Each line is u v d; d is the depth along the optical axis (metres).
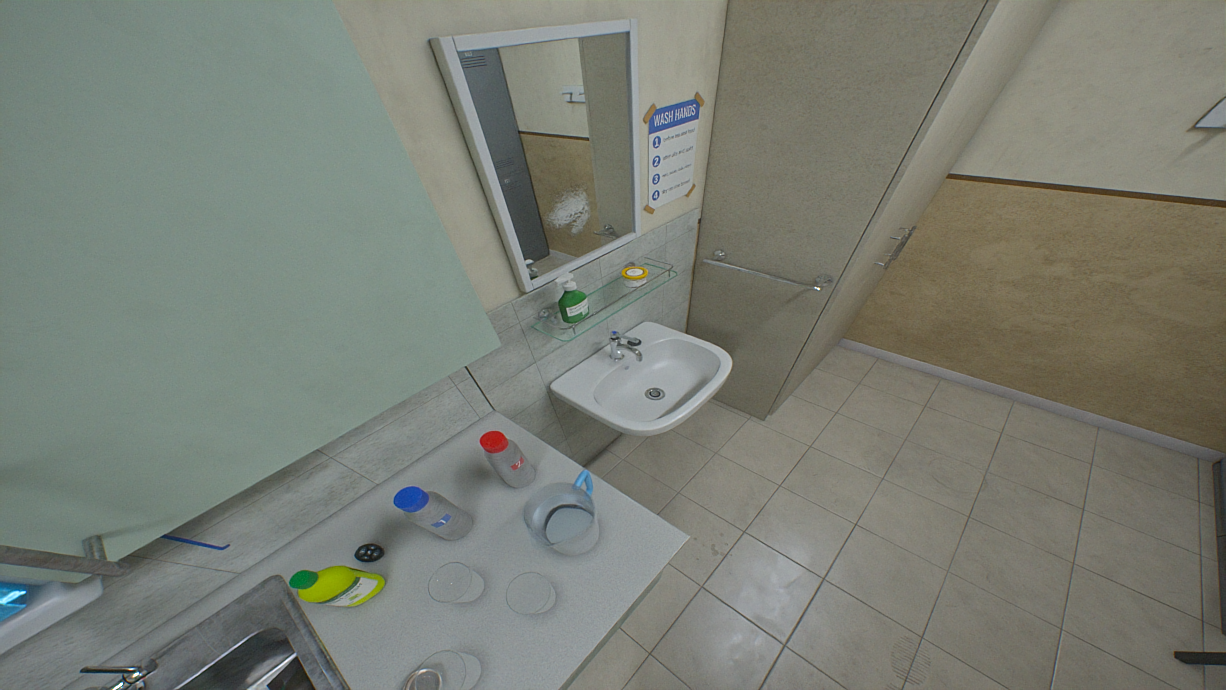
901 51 0.797
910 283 1.904
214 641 0.735
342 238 0.340
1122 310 1.508
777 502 1.681
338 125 0.296
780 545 1.547
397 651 0.705
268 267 0.314
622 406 1.315
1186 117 1.128
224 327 0.316
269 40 0.248
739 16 0.912
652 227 1.199
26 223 0.223
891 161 0.934
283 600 0.781
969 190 1.528
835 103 0.920
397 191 0.350
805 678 1.238
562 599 0.749
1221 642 1.233
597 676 1.279
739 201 1.239
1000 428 1.881
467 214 0.747
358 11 0.491
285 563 0.840
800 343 1.501
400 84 0.562
